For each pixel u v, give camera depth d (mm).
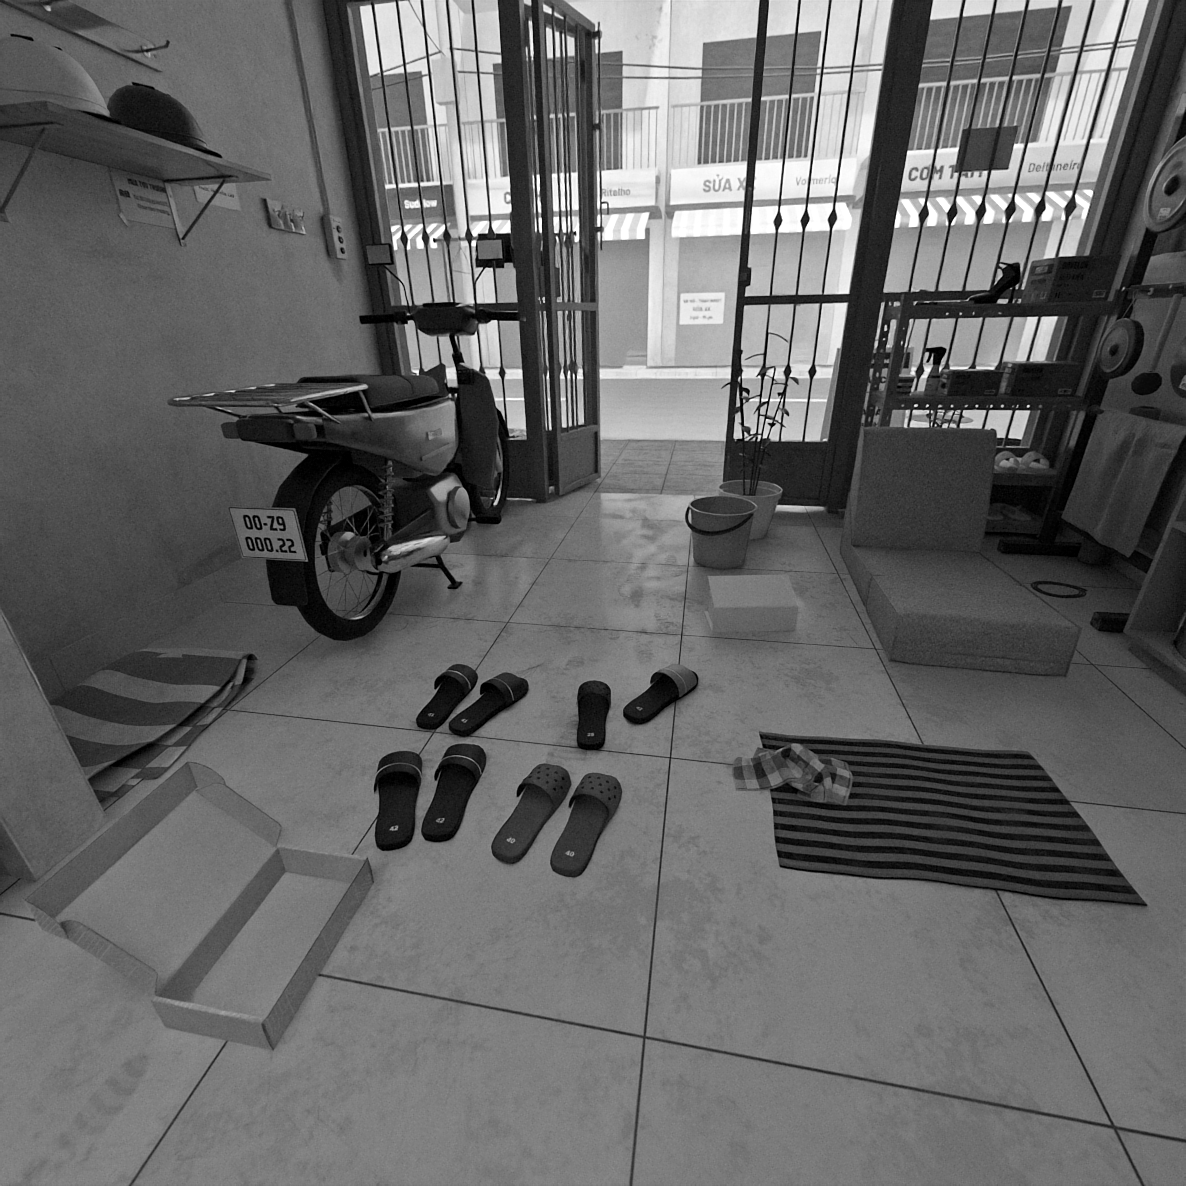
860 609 2051
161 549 1946
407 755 1313
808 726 1470
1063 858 1098
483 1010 876
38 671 1597
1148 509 1894
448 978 920
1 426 1482
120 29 1696
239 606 2165
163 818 986
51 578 1618
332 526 1818
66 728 1483
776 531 2816
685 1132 740
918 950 947
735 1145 728
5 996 907
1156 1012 857
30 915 1033
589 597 2181
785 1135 736
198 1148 735
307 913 1024
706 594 2186
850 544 2344
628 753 1391
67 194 1600
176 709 1535
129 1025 866
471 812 1232
